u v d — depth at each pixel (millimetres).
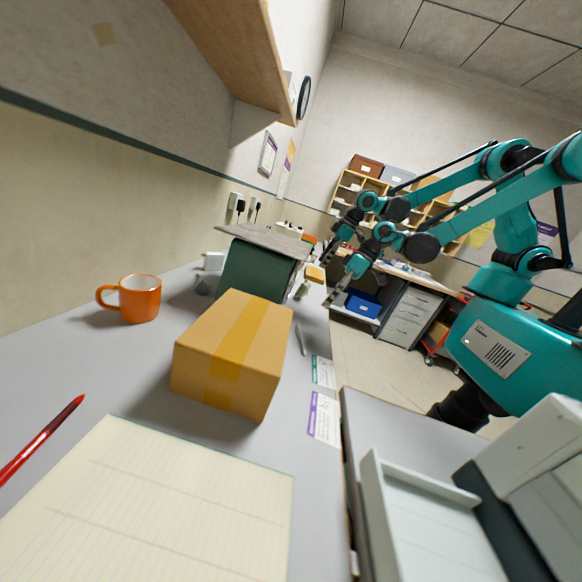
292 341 568
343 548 241
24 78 269
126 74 382
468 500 278
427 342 2178
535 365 501
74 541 184
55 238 363
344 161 2211
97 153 380
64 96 312
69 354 344
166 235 639
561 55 1451
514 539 236
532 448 247
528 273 640
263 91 614
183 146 580
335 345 1914
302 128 1989
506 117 1884
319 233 2523
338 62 1934
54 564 172
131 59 381
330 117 2094
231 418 333
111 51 348
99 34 325
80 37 307
